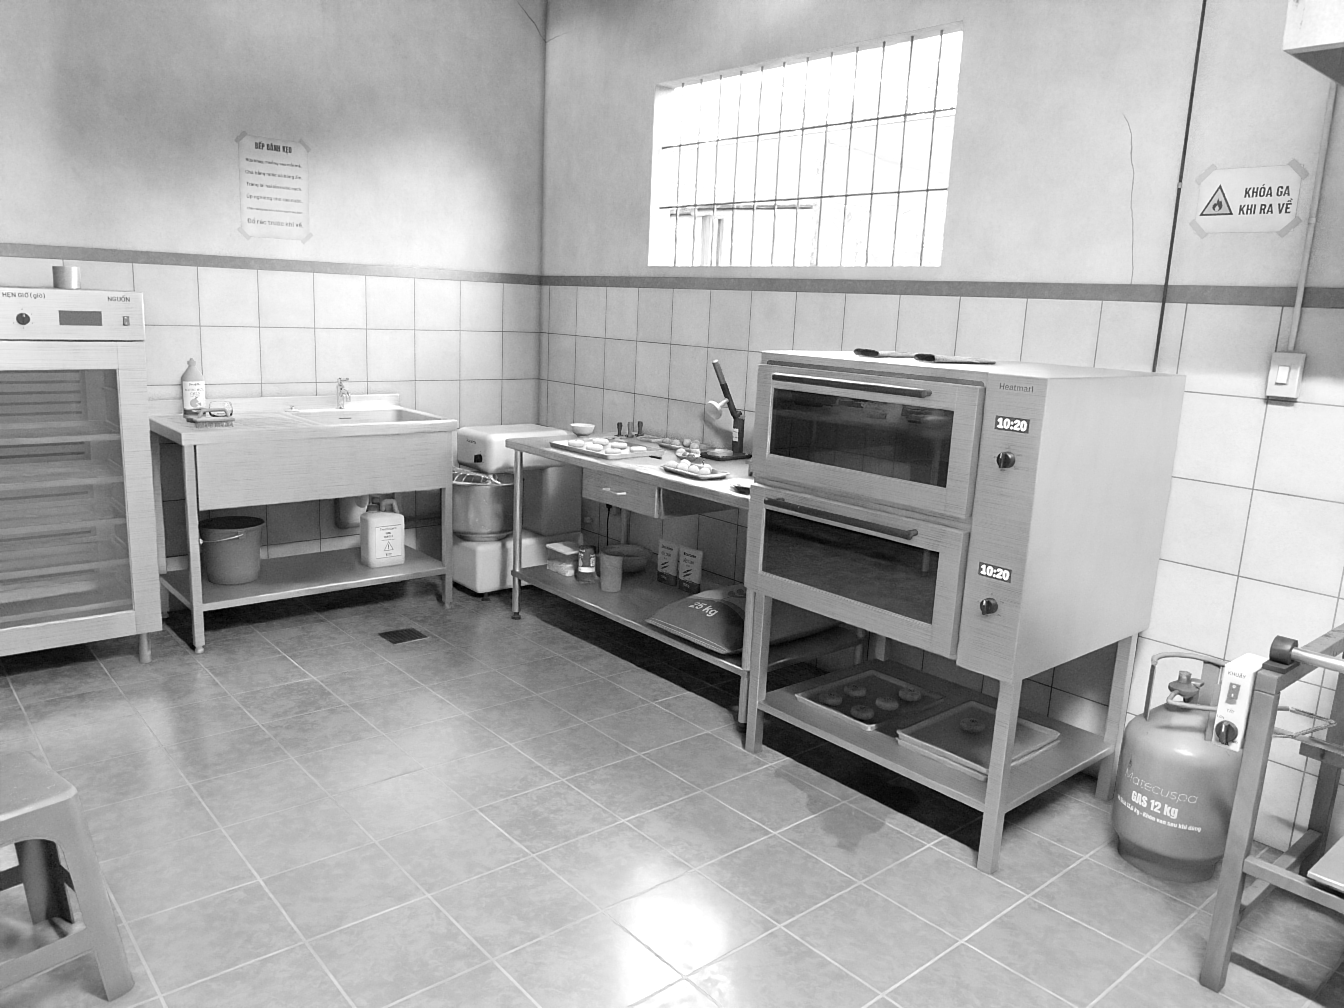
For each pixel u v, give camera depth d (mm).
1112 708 2948
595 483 3873
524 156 5060
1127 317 2922
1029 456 2309
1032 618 2413
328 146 4410
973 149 3261
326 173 4427
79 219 3838
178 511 4272
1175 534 2879
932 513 2566
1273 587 2691
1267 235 2625
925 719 2976
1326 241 2522
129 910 2249
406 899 2346
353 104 4447
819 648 3568
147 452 3531
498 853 2562
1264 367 2654
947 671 3533
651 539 4748
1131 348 2922
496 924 2269
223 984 2025
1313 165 2526
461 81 4762
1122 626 2773
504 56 4884
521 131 5023
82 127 3787
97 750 3012
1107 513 2577
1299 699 2668
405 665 3832
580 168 4902
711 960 2178
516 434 4648
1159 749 2519
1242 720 2034
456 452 5111
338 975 2071
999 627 2415
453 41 4698
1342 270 2502
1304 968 2230
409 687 3619
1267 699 2002
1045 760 2832
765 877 2509
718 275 4235
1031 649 2439
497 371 5180
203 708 3352
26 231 3731
